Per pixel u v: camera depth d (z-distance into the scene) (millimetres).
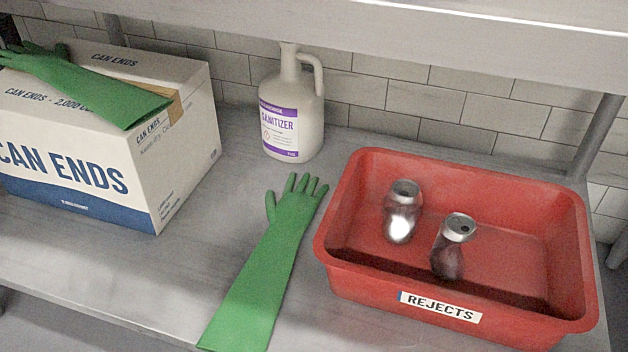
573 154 1193
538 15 300
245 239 995
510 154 1252
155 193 956
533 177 1148
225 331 817
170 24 1347
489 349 810
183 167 1040
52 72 966
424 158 996
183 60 1046
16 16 1526
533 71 312
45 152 936
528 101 1144
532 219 978
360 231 1008
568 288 808
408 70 1196
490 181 961
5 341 1097
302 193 1102
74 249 972
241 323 828
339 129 1295
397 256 957
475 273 926
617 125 1110
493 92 1159
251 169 1166
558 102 1122
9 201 1077
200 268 937
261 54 1310
